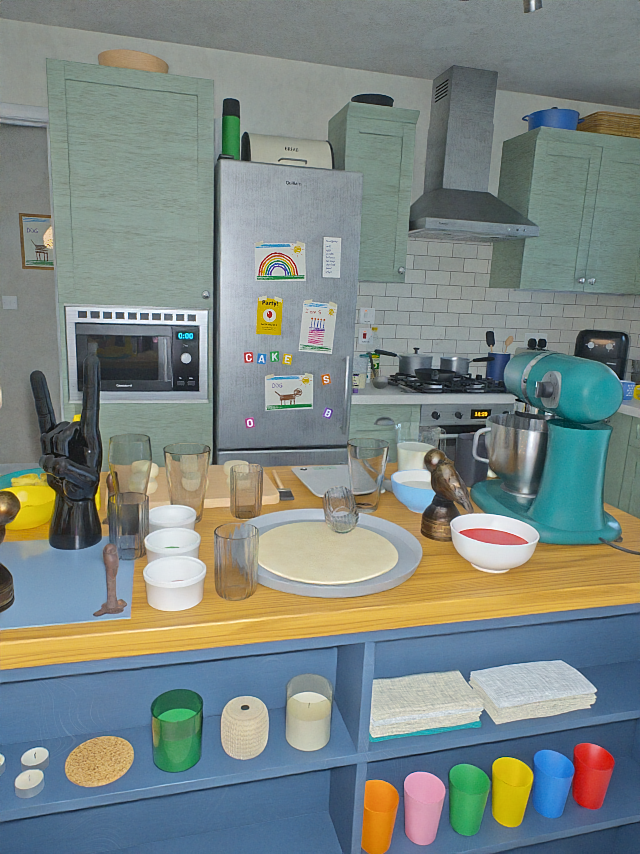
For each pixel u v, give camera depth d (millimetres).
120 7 2472
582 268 3249
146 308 2514
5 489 1193
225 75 2897
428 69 2999
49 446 1017
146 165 2382
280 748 990
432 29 2547
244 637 863
